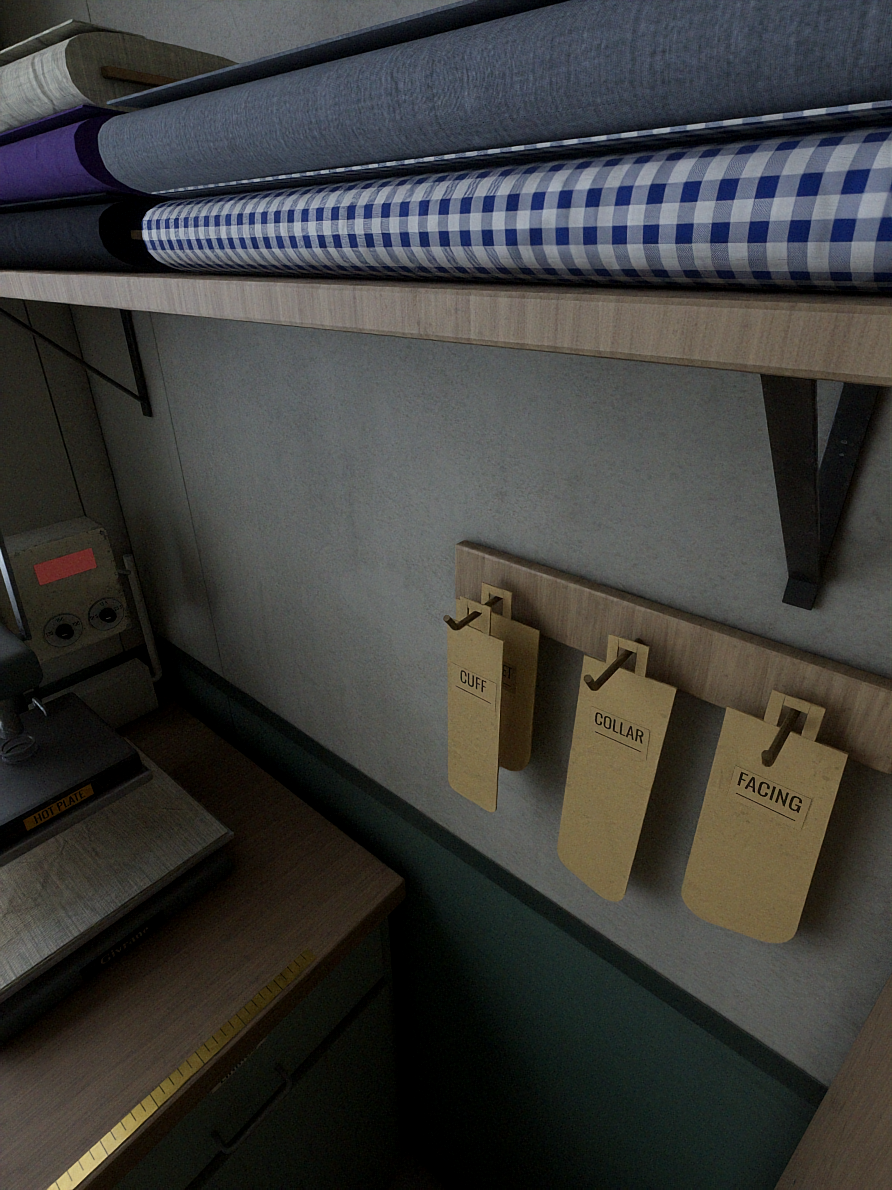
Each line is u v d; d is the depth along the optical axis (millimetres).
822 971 506
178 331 778
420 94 254
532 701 564
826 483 374
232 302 362
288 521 771
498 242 260
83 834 836
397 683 745
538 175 246
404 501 624
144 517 1045
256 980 742
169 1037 688
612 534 486
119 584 935
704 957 584
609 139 228
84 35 424
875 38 169
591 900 658
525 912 744
